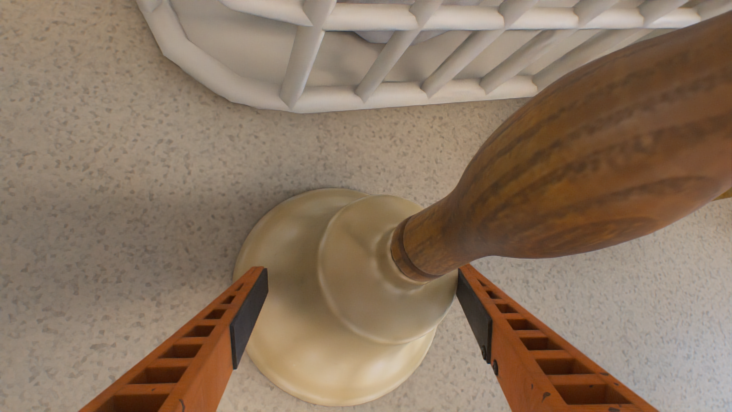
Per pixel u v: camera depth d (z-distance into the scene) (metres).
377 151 0.211
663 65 0.053
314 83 0.206
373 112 0.217
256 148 0.193
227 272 0.175
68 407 0.147
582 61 0.215
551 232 0.069
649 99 0.053
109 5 0.190
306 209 0.177
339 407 0.174
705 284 0.254
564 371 0.096
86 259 0.161
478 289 0.132
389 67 0.174
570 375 0.089
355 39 0.221
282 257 0.161
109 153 0.174
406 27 0.147
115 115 0.178
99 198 0.168
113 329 0.157
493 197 0.075
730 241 0.270
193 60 0.183
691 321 0.243
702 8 0.195
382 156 0.211
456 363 0.194
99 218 0.166
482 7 0.156
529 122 0.067
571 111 0.061
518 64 0.204
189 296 0.168
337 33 0.218
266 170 0.192
